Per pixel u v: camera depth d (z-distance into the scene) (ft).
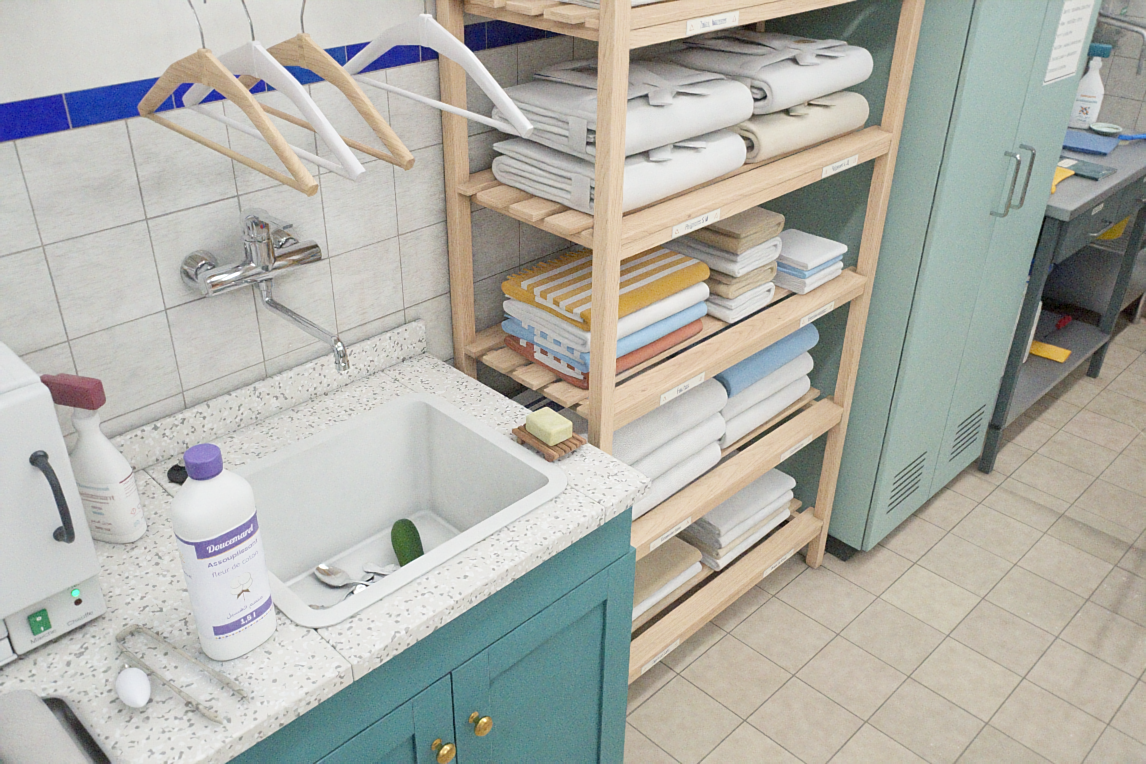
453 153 5.979
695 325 6.738
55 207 4.579
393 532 5.803
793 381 8.106
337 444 5.640
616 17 4.732
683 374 6.362
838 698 7.863
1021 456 10.800
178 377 5.349
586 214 5.675
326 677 4.106
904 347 7.985
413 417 5.984
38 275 4.637
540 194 5.872
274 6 4.968
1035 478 10.453
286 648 4.241
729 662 8.175
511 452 5.491
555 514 5.055
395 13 5.474
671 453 6.924
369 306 6.100
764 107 6.276
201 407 5.461
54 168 4.513
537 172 5.822
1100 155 10.316
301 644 4.262
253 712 3.945
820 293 7.430
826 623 8.575
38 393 3.711
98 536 4.811
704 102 5.772
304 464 5.521
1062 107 8.361
